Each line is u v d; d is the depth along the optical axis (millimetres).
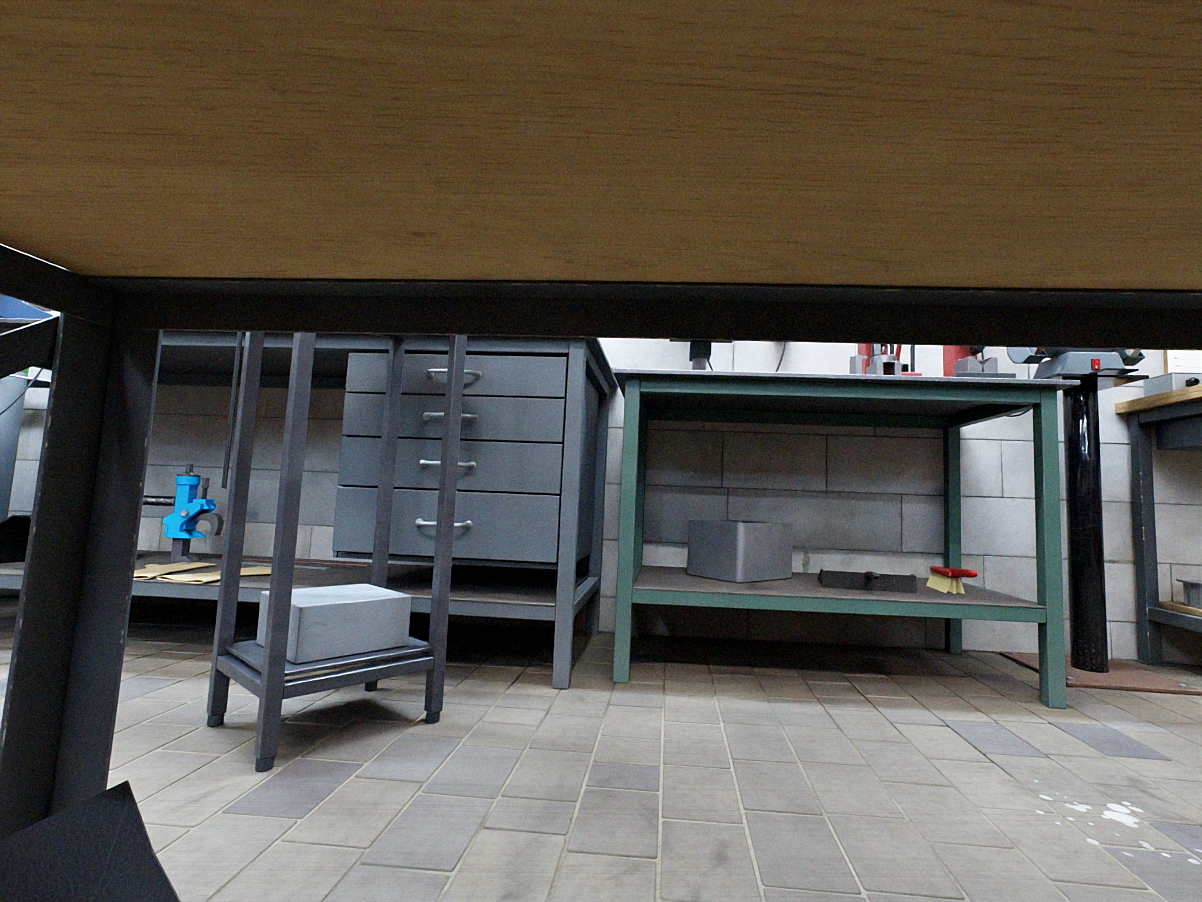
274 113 225
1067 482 1820
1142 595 1920
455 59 193
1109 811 933
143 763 964
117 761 967
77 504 419
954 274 350
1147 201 262
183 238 344
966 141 225
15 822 388
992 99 201
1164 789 1023
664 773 1004
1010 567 2004
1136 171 240
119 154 258
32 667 394
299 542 2195
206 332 1592
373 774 956
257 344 1195
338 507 1525
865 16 170
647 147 238
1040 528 1477
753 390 1549
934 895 710
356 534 1514
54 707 409
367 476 1527
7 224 336
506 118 223
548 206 290
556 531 1478
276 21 181
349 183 275
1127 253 313
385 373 1552
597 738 1147
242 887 677
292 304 430
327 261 370
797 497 2080
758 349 2143
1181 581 1843
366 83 206
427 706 1184
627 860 755
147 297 439
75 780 409
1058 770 1073
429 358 1547
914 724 1283
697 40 181
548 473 1494
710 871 739
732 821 859
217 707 1122
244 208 303
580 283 387
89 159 264
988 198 264
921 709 1376
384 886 687
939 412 1935
